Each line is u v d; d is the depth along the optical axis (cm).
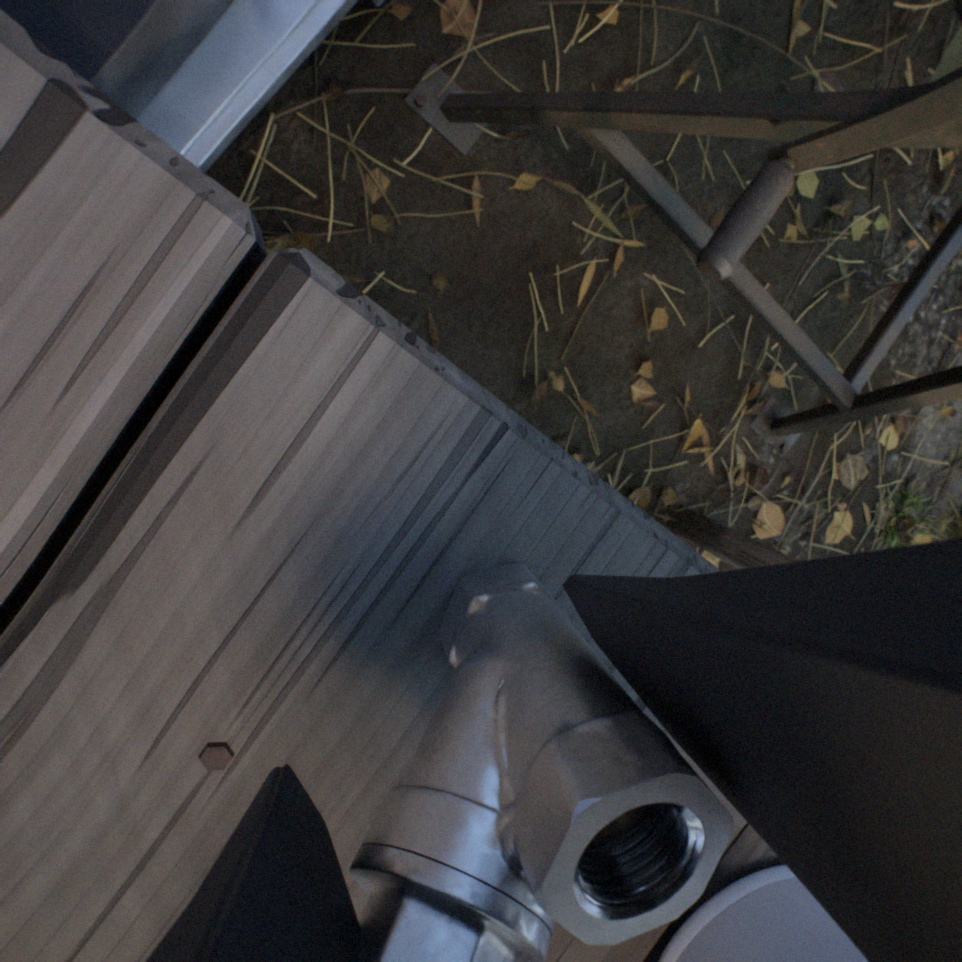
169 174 9.6
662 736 7.7
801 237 107.8
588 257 96.8
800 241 106.9
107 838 11.8
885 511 128.8
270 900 6.4
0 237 9.2
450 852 7.6
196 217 9.9
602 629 9.2
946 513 135.2
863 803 5.1
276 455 11.1
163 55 58.9
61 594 10.5
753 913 16.3
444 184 87.9
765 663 5.4
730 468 110.2
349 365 11.2
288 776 8.7
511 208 91.5
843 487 123.9
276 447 11.1
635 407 105.4
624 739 7.6
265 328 10.6
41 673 10.7
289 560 11.6
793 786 6.1
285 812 7.9
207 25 61.8
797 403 115.6
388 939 7.3
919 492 130.3
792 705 5.3
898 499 129.6
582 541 13.5
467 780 8.5
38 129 9.1
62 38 52.5
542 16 86.5
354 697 12.7
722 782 8.0
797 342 79.6
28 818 11.3
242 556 11.4
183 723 11.7
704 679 6.8
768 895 16.7
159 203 9.7
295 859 7.4
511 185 90.7
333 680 12.5
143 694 11.4
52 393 9.8
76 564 10.6
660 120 56.5
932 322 121.4
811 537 121.9
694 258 102.4
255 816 7.4
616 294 99.6
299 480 11.4
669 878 7.6
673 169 97.7
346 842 13.4
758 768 6.7
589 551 13.6
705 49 94.8
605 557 13.8
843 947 15.5
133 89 58.7
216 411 10.7
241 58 64.4
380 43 81.2
